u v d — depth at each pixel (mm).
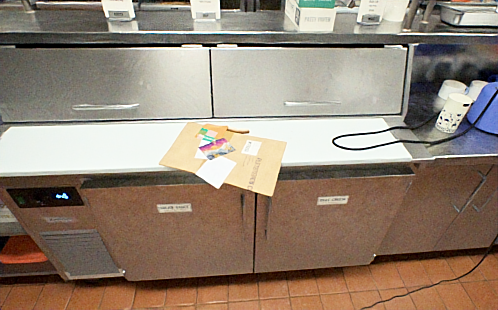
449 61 1441
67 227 1146
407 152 974
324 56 1067
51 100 1011
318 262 1406
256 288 1547
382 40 1072
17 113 1011
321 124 1092
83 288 1513
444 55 1418
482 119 1140
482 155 1042
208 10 1084
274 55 1049
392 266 1670
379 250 1515
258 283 1569
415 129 1159
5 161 874
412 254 1734
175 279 1569
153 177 1020
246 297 1508
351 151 969
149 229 1129
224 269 1367
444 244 1540
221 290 1531
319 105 1109
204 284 1554
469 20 1132
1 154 899
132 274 1323
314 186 1059
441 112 1146
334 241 1302
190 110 1066
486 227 1473
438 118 1165
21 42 961
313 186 1059
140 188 986
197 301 1484
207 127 1027
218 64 1038
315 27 1039
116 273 1388
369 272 1637
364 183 1074
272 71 1062
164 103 1051
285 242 1271
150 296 1494
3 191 998
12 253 1444
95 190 973
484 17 1128
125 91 1028
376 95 1121
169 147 954
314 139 1015
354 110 1127
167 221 1108
